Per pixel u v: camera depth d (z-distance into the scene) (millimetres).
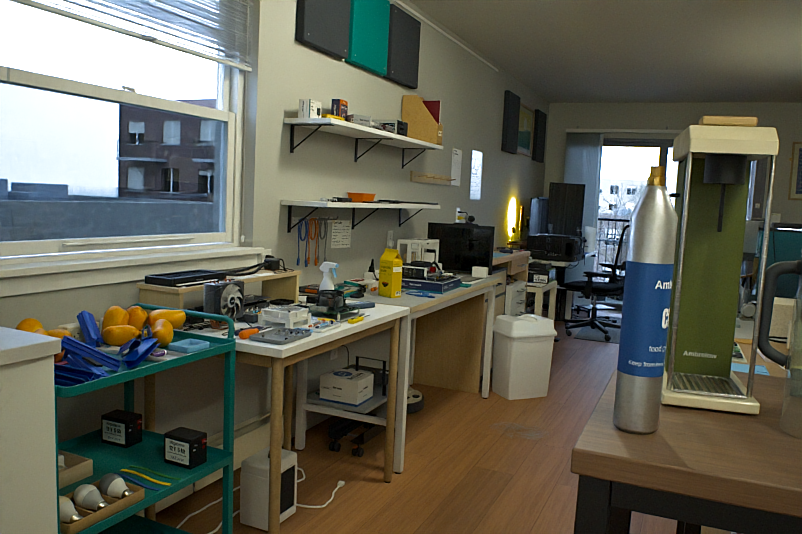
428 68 4490
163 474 1830
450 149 5012
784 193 7028
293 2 2996
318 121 2934
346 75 3493
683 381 1061
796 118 6926
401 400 2900
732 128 980
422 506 2637
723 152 968
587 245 7426
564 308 6935
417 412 3805
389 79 3935
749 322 2707
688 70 5683
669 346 1128
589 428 896
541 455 3236
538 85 6845
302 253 3256
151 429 2231
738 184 1016
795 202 6991
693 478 766
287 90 3018
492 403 4043
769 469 774
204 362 2659
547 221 7371
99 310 2157
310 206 3050
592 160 7735
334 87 3393
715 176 1001
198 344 1926
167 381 2475
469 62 5234
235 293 2185
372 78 3763
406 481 2866
